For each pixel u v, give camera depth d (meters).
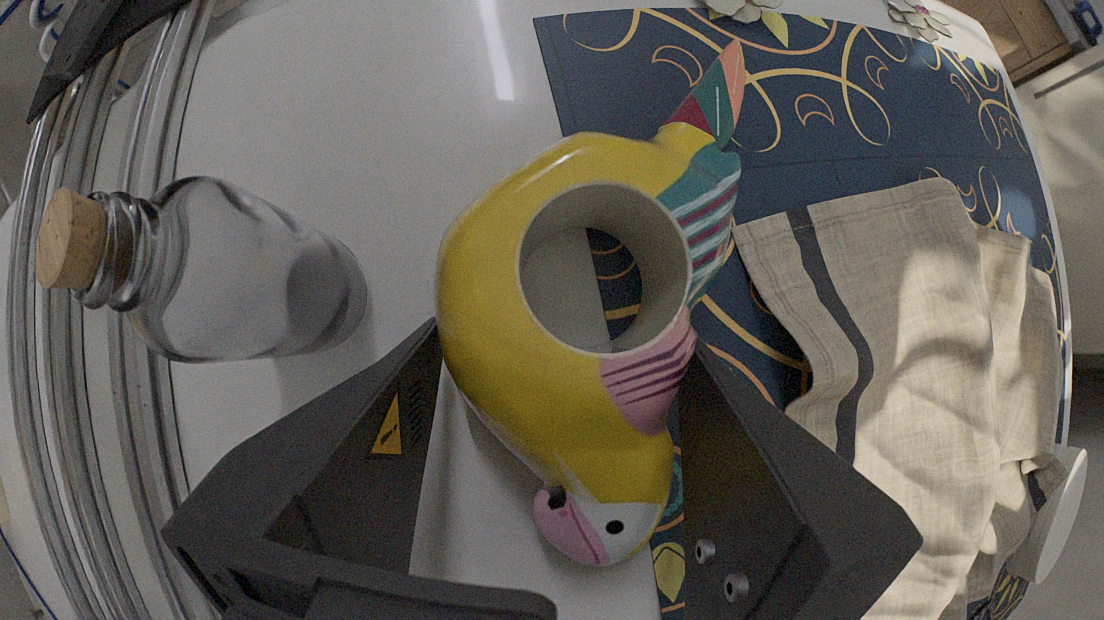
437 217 0.136
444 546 0.132
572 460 0.097
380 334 0.134
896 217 0.139
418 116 0.138
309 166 0.135
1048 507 0.115
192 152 0.133
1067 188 0.342
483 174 0.138
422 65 0.139
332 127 0.136
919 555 0.112
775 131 0.141
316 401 0.077
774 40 0.144
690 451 0.103
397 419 0.090
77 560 0.114
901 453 0.132
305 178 0.135
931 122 0.147
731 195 0.102
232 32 0.136
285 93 0.136
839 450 0.136
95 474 0.118
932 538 0.111
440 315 0.098
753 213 0.139
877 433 0.137
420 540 0.131
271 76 0.136
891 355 0.132
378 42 0.138
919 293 0.135
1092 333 0.320
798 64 0.144
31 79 0.460
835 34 0.146
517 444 0.098
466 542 0.132
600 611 0.133
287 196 0.134
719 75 0.115
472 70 0.139
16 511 0.110
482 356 0.091
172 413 0.126
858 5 0.152
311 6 0.138
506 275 0.092
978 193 0.148
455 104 0.138
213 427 0.129
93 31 0.098
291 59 0.136
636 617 0.133
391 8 0.139
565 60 0.139
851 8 0.151
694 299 0.098
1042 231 0.152
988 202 0.148
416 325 0.135
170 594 0.104
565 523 0.102
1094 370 0.505
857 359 0.122
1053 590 0.167
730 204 0.101
